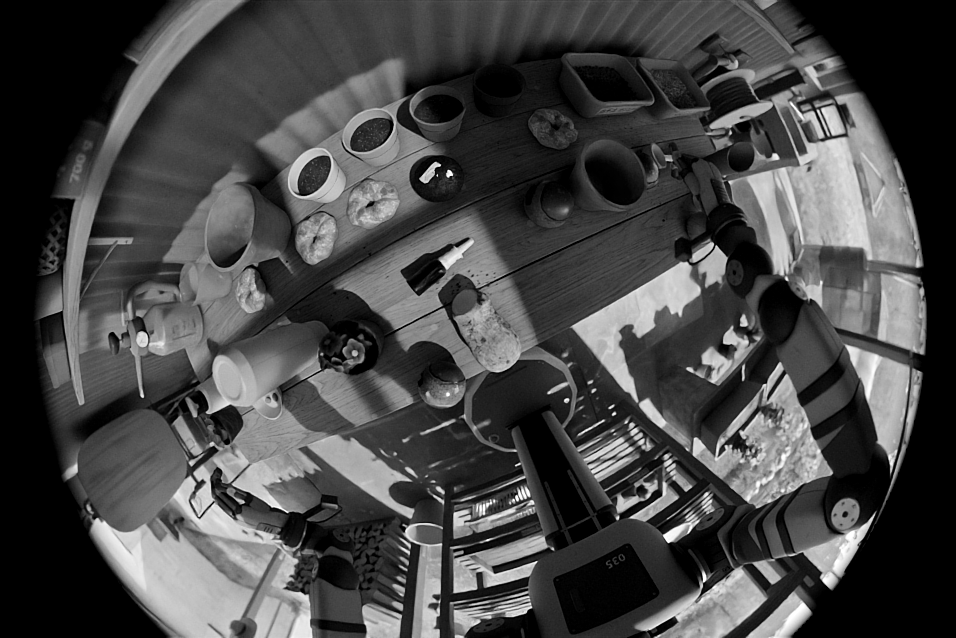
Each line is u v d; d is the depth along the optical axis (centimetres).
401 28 20.6
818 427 6.8
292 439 45.9
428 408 131.3
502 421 108.4
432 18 20.6
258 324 41.3
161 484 36.4
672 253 44.9
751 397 83.0
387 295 42.6
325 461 133.7
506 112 37.0
